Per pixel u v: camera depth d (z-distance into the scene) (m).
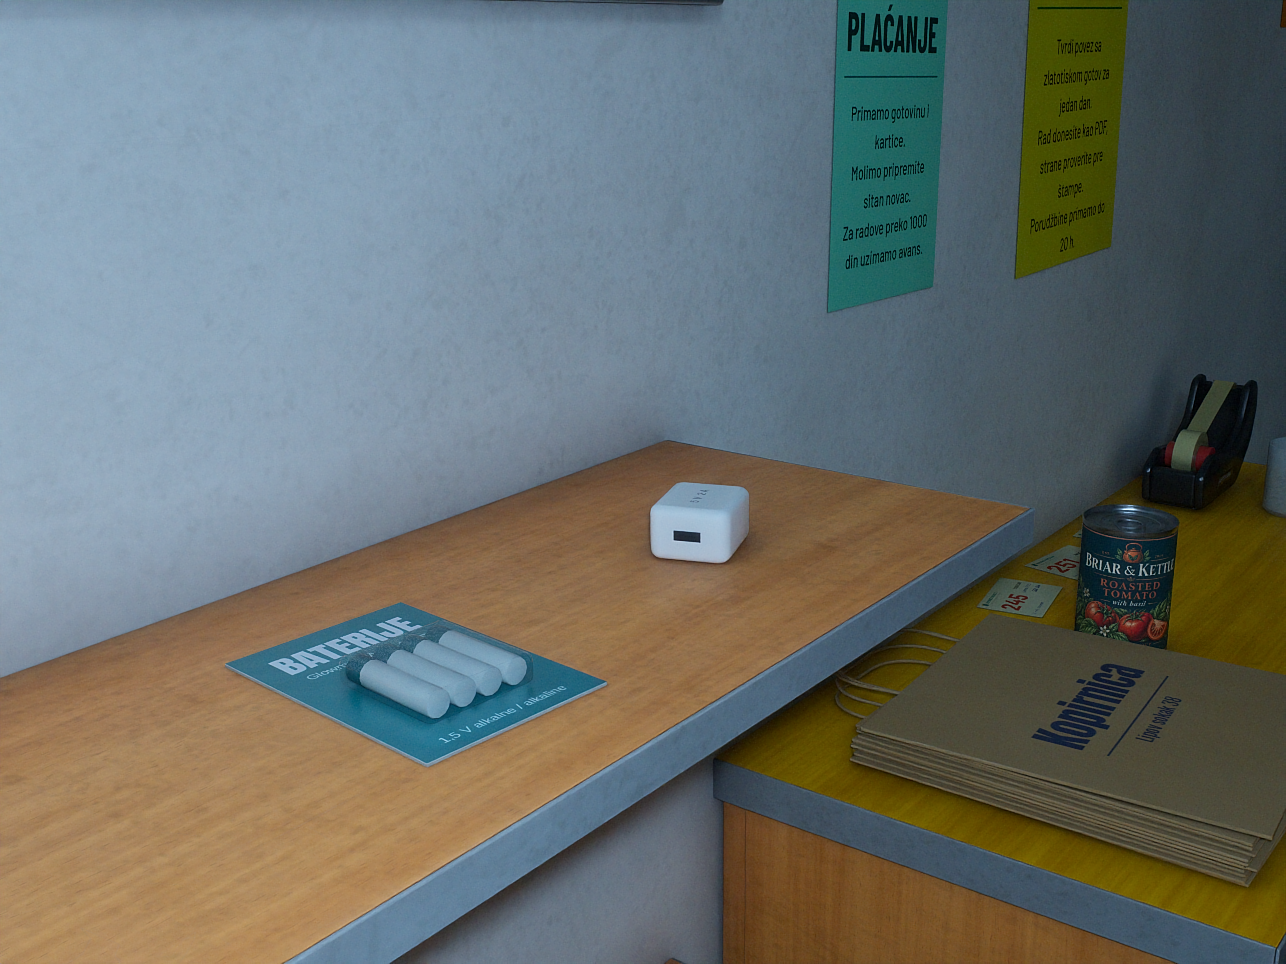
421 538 0.656
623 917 0.864
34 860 0.397
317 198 0.593
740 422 0.874
